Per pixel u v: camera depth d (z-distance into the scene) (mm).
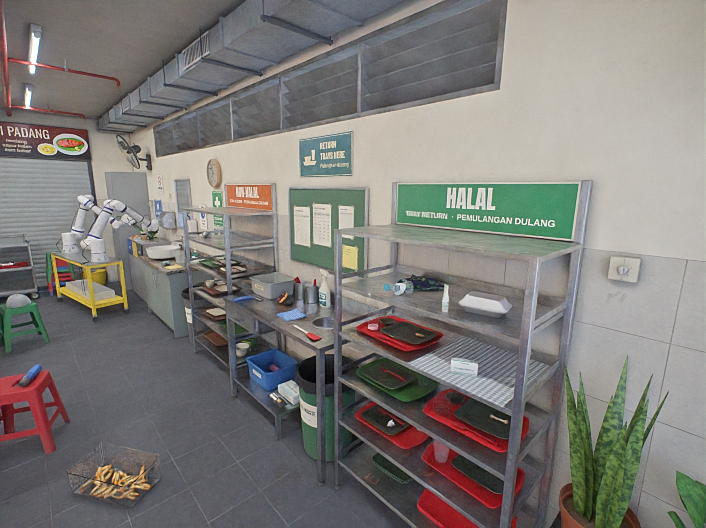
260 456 2317
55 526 1833
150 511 1919
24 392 2251
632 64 1218
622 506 1234
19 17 2415
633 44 1210
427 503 1731
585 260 1396
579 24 1313
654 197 1221
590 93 1315
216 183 3785
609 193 1312
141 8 2267
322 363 1940
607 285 1353
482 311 1373
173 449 2372
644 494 1355
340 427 1998
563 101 1381
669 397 1262
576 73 1339
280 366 3047
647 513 1356
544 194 1450
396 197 2023
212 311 3641
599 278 1369
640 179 1242
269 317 2344
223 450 2367
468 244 1322
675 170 1174
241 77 3008
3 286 5571
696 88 1115
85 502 1971
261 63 2665
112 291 4865
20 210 5568
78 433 2519
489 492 1503
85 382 3172
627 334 1327
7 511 1915
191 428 2579
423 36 1844
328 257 2573
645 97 1205
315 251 2681
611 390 1389
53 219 5850
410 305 1492
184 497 2007
